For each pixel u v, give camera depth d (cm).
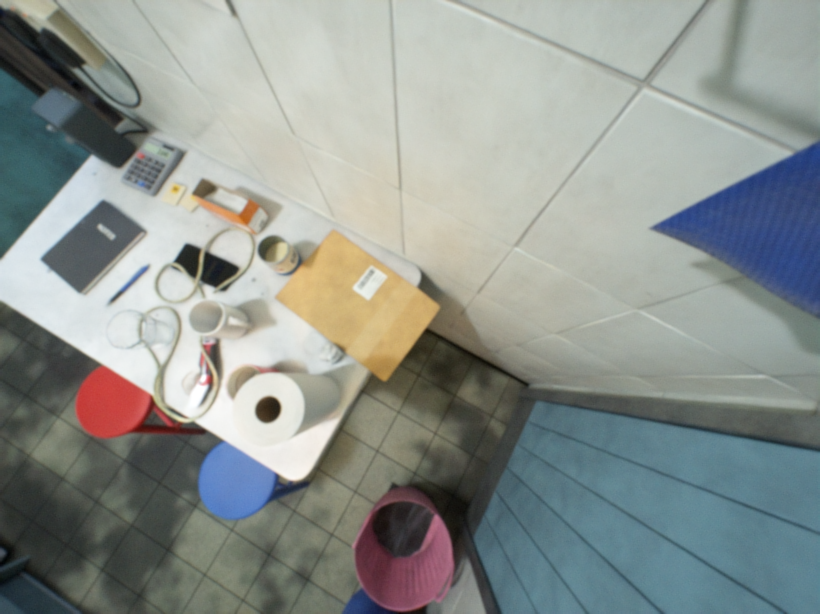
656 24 17.1
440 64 25.5
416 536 127.2
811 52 15.2
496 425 136.9
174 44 42.1
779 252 11.7
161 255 72.8
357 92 33.0
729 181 22.3
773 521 37.7
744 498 41.6
